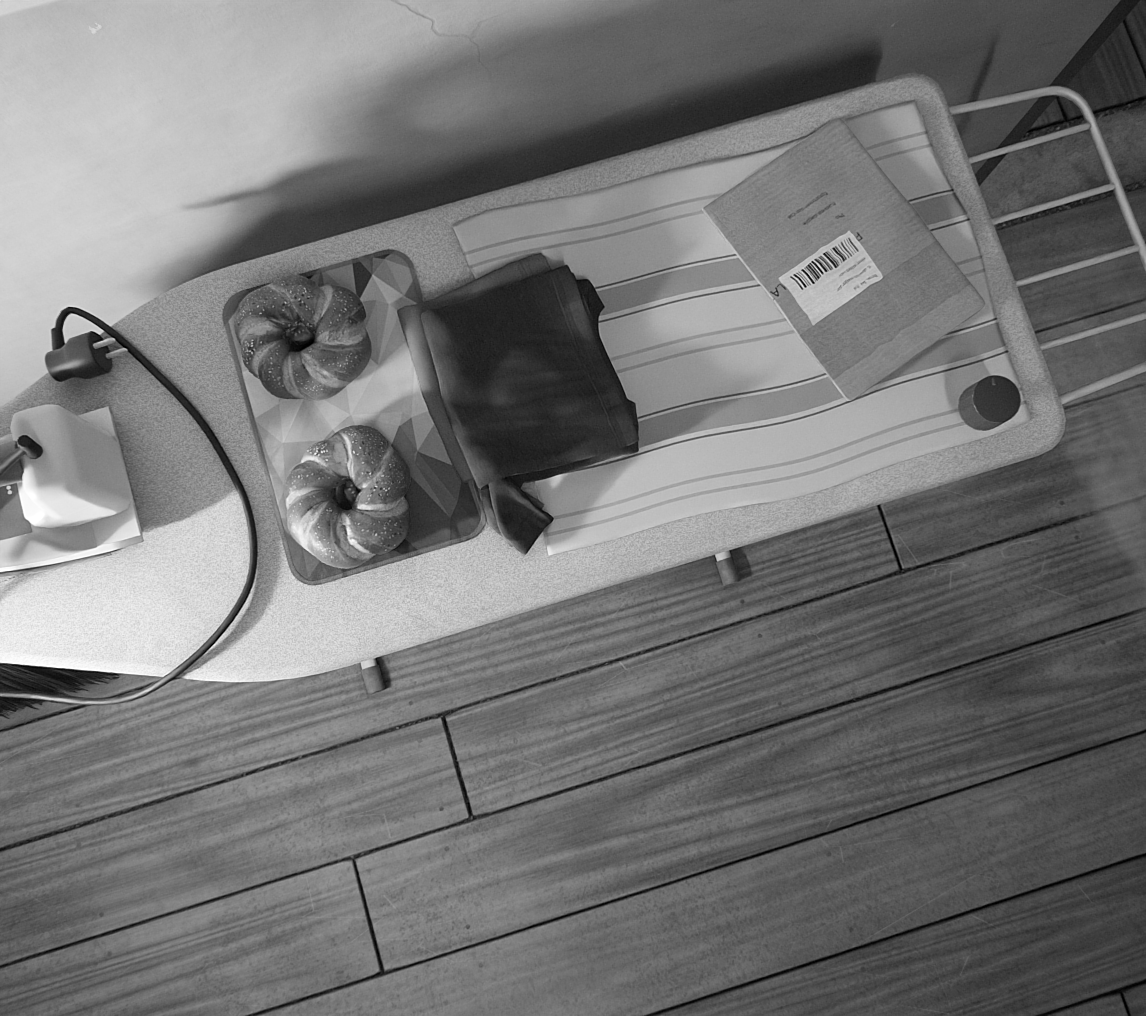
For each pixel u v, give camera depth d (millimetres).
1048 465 1829
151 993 1700
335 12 800
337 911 1719
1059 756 1757
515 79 960
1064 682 1775
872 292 951
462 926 1716
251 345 915
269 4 770
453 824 1750
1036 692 1772
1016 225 1893
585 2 879
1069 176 1909
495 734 1760
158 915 1718
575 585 917
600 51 957
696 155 975
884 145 976
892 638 1785
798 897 1723
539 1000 1699
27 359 1220
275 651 908
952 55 1176
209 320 951
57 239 993
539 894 1723
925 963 1708
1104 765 1755
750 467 931
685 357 946
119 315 1181
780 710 1767
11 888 1722
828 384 943
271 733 1760
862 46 1096
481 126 1021
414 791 1746
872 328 946
